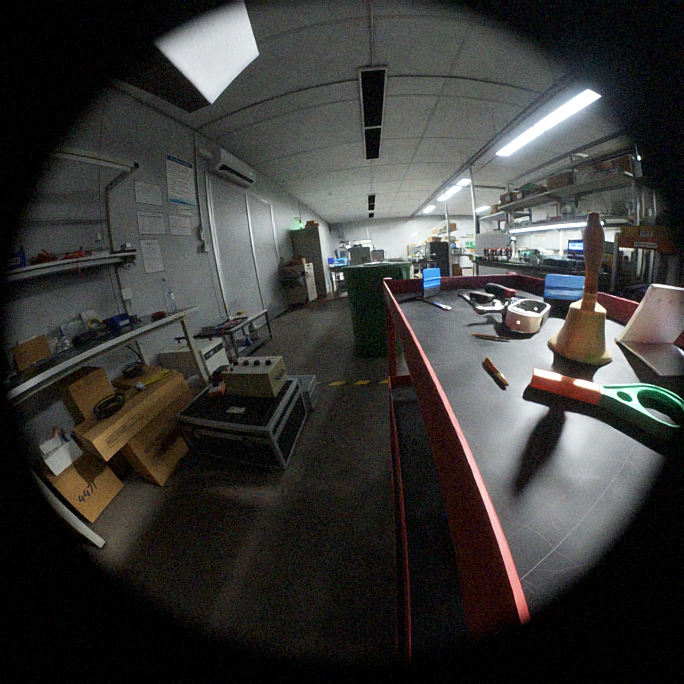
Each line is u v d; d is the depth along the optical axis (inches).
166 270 67.11
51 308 26.49
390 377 27.85
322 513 27.55
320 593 15.77
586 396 4.15
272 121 80.19
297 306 194.12
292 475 35.15
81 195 30.08
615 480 1.99
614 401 3.43
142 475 30.01
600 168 38.62
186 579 14.61
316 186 193.71
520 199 78.14
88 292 37.27
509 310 10.39
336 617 12.74
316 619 12.47
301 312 167.90
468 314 13.96
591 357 5.77
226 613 11.61
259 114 72.21
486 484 3.29
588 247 5.56
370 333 77.68
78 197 29.33
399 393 26.42
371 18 27.57
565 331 7.07
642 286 27.63
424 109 78.10
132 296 52.67
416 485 14.15
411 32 32.44
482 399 5.80
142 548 16.69
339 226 422.17
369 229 425.96
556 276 11.90
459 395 6.22
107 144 32.49
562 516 2.04
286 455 37.77
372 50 41.45
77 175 26.84
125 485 27.37
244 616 11.77
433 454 4.46
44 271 20.21
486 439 4.38
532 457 3.48
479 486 2.12
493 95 57.69
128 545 16.10
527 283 19.82
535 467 3.22
